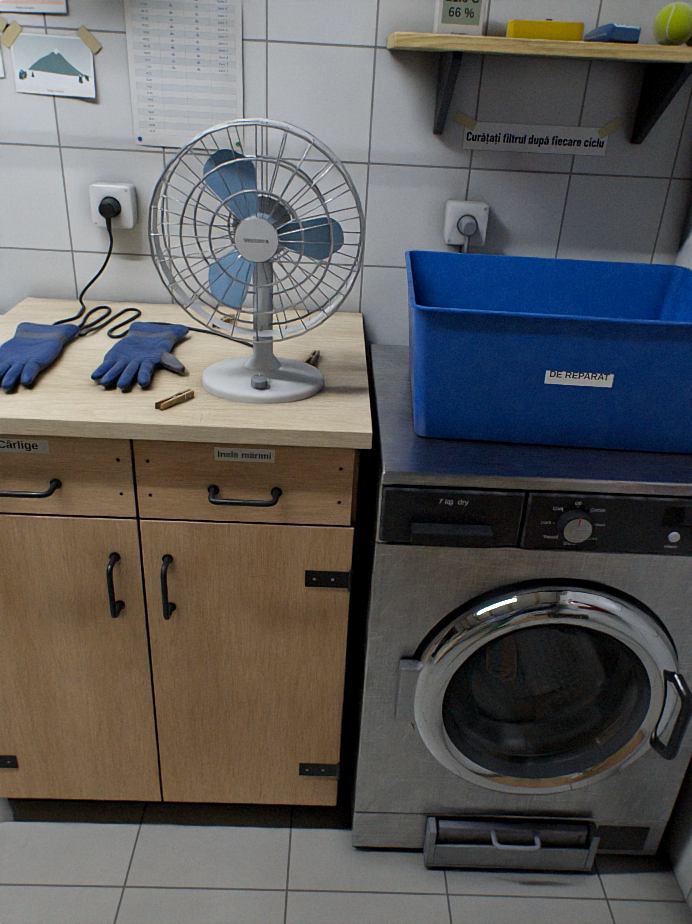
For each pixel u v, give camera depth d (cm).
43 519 118.8
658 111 137.4
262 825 153.9
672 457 119.5
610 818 145.3
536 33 127.7
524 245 157.4
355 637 165.5
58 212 153.9
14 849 147.0
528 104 145.3
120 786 146.3
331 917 138.2
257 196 108.2
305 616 127.9
